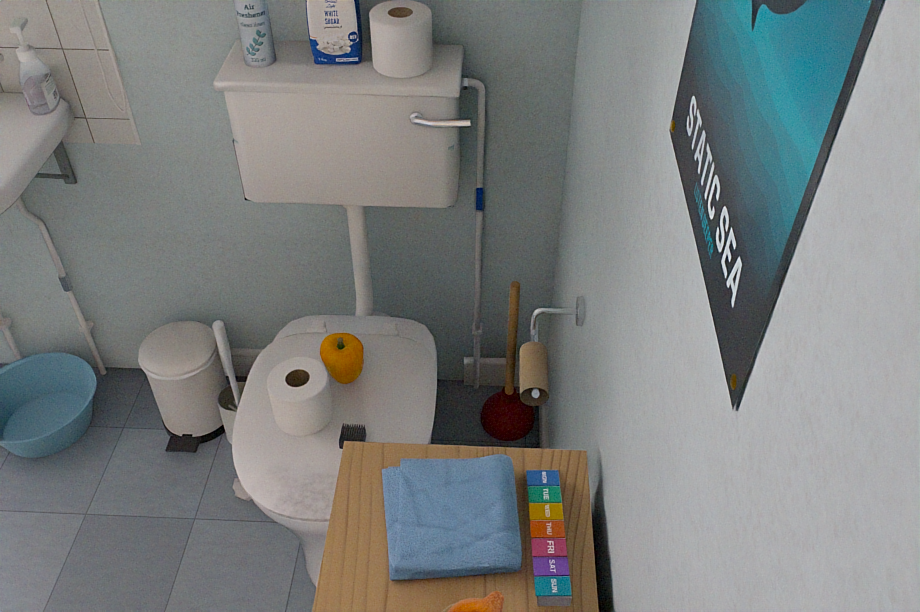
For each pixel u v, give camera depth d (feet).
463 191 5.990
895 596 0.979
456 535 3.153
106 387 7.246
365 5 5.103
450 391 7.233
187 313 6.931
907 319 0.972
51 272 6.691
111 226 6.348
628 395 2.887
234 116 5.038
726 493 1.677
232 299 6.801
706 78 1.939
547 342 6.971
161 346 6.391
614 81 3.502
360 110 4.963
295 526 4.859
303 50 5.152
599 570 3.453
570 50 5.239
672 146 2.304
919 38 0.967
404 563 3.043
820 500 1.206
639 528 2.599
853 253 1.124
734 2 1.730
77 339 7.199
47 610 5.761
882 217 1.044
